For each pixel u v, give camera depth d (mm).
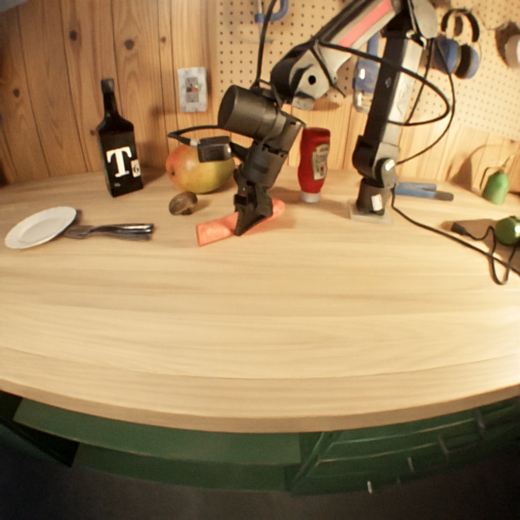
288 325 315
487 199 693
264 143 363
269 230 482
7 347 252
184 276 378
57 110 637
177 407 229
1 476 659
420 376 257
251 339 297
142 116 680
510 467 762
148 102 658
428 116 675
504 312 327
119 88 625
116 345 278
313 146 497
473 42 476
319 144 499
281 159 379
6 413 490
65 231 473
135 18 513
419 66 571
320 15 512
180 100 627
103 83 463
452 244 474
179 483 740
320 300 348
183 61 598
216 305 336
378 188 487
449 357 273
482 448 566
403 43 333
